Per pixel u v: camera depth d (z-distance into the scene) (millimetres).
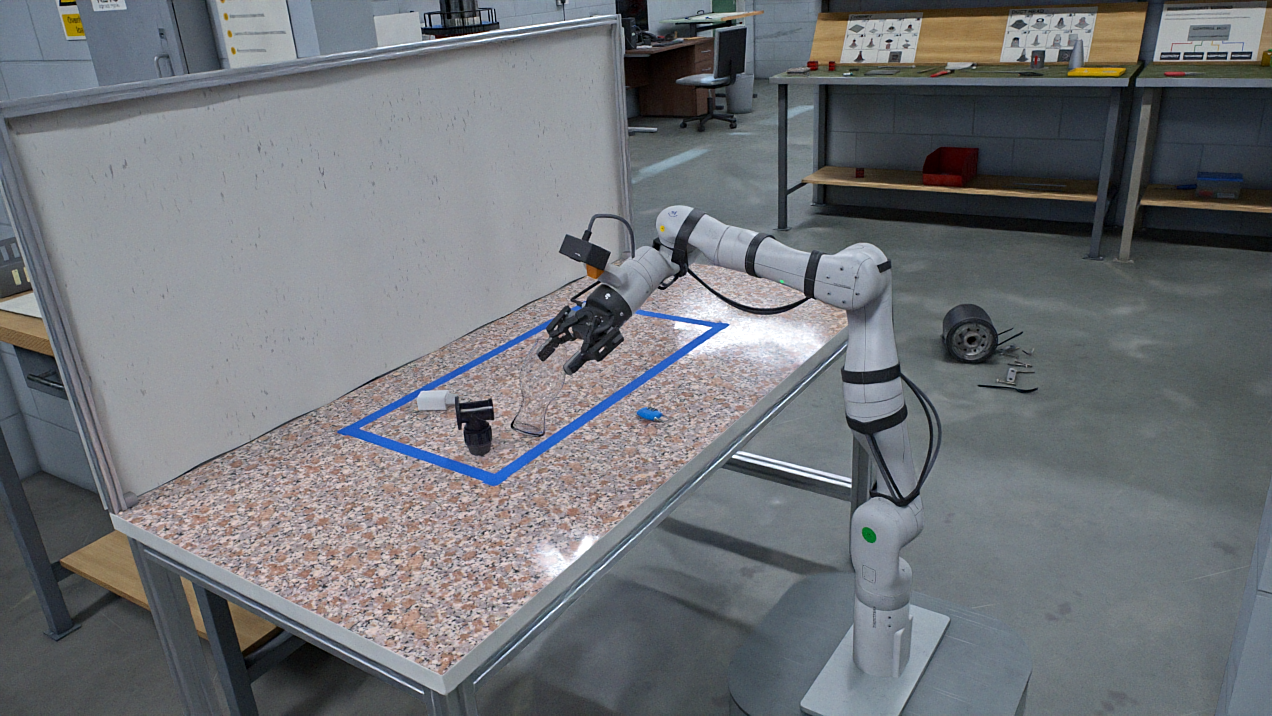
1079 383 3314
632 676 2101
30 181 1291
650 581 2419
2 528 2879
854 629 1636
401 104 1811
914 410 3206
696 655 2151
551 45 2152
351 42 1821
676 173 7013
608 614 2307
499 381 1825
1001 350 3598
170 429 1529
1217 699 1926
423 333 1960
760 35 11755
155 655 2276
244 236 1582
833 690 1599
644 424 1614
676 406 1671
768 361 1828
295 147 1632
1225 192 4621
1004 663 1646
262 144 1575
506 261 2145
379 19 6598
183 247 1492
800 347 1882
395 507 1415
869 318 1481
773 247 1479
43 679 2222
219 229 1541
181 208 1478
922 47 5109
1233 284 4114
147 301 1463
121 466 1471
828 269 1417
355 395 1808
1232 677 1308
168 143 1443
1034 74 4475
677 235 1546
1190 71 4232
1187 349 3518
